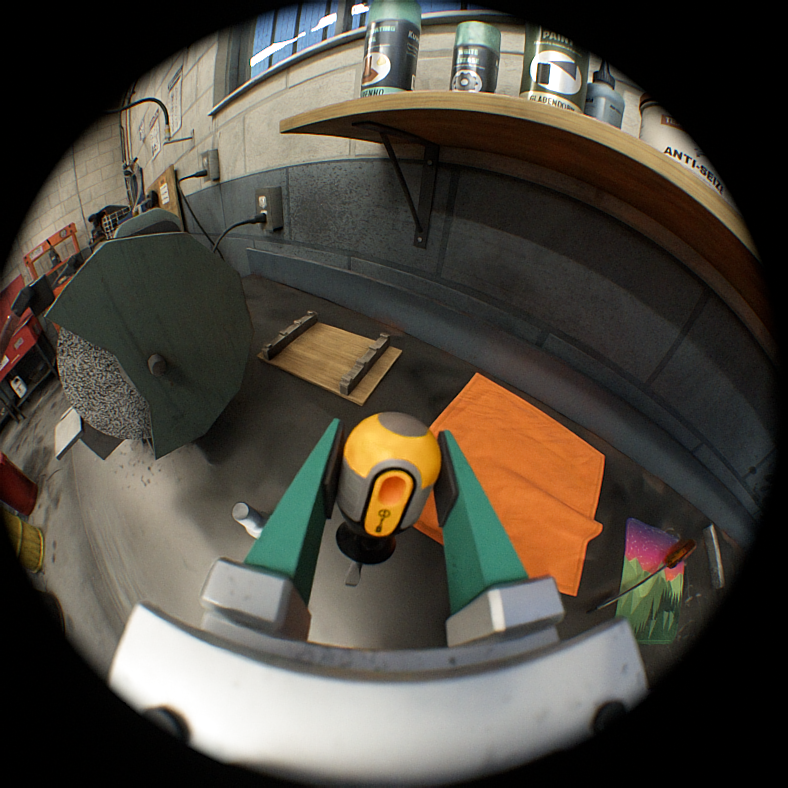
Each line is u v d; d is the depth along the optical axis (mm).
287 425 334
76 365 106
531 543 239
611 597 171
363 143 297
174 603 153
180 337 184
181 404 213
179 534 210
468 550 55
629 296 225
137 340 145
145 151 649
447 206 315
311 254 539
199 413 239
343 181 370
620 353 276
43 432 928
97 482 215
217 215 651
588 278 255
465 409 374
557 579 204
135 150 715
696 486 217
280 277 620
